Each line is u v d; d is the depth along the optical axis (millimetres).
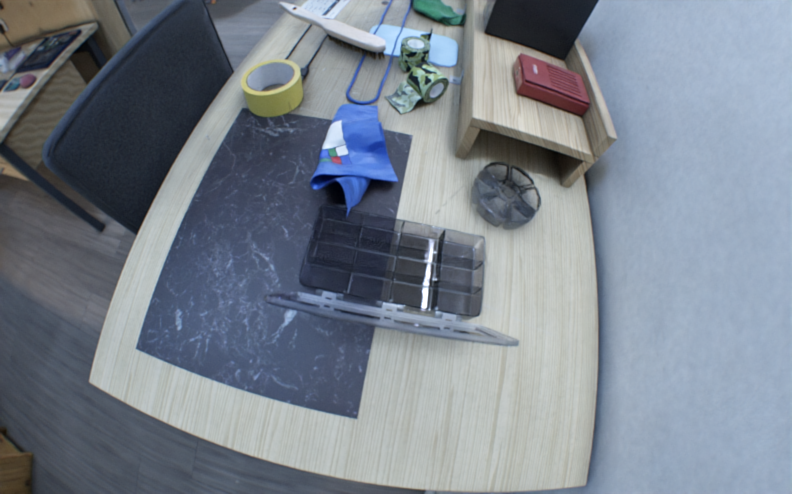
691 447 184
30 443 660
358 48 538
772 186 157
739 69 182
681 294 261
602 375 360
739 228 195
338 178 370
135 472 772
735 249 197
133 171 377
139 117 363
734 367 170
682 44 265
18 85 561
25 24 635
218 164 420
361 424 311
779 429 102
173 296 337
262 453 283
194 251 364
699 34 231
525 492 425
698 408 195
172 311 330
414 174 449
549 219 448
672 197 296
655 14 308
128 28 928
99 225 1113
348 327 353
